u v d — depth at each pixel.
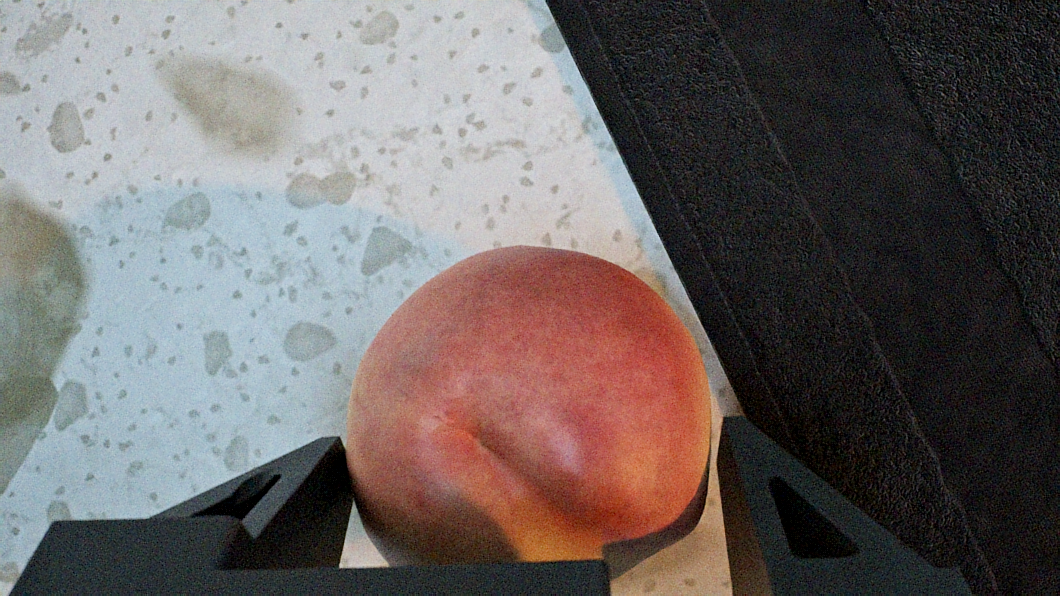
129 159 0.203
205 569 0.094
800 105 0.186
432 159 0.197
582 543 0.122
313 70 0.201
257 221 0.199
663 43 0.190
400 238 0.196
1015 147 0.181
